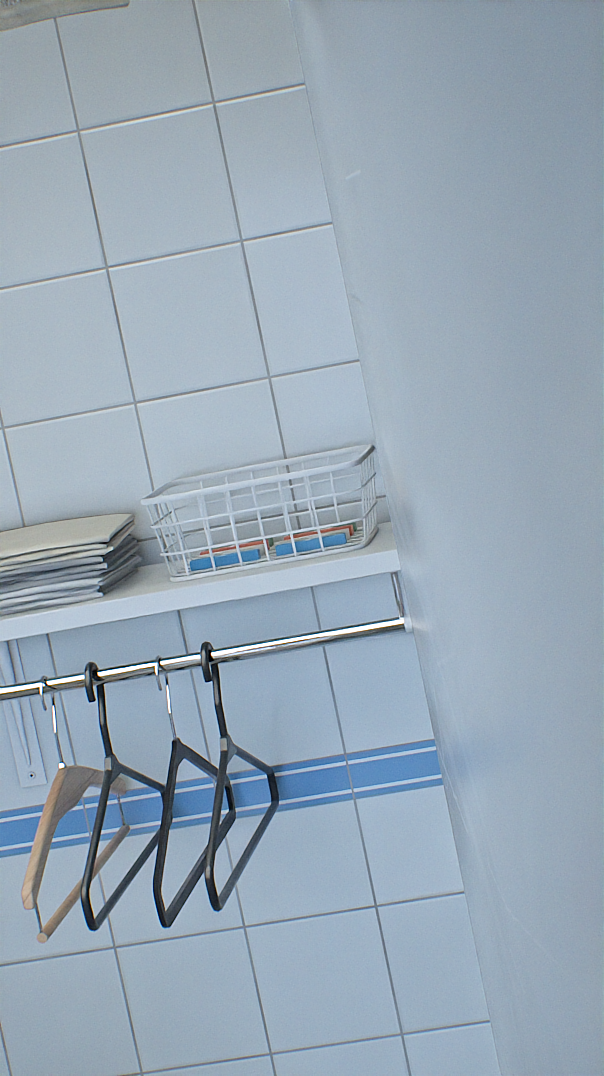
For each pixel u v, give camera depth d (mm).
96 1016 2802
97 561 2506
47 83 2660
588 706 113
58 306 2693
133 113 2654
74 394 2704
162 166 2658
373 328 147
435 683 155
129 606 2473
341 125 140
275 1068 2785
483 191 111
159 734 2747
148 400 2696
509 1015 151
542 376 109
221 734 2491
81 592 2510
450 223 118
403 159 124
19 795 2776
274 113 2636
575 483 107
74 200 2675
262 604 2712
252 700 2729
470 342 119
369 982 2758
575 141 100
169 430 2698
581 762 116
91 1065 2811
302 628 2711
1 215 2686
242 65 2633
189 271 2671
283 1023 2777
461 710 141
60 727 2759
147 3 2636
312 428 2679
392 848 2734
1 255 2693
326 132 151
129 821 2764
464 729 142
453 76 112
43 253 2687
